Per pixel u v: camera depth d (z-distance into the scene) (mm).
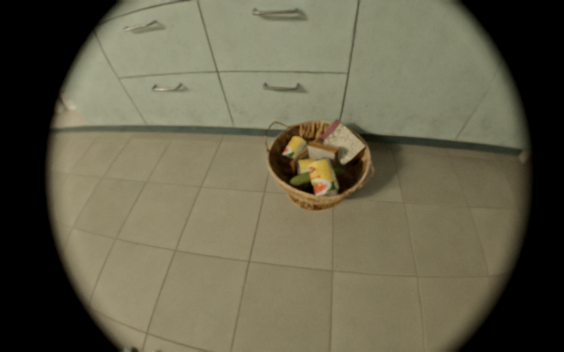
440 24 568
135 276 731
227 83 842
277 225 840
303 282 710
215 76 821
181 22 660
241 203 907
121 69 819
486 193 875
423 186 917
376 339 594
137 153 1125
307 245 787
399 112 851
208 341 608
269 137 1147
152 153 1118
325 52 702
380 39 642
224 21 651
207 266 753
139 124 1110
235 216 871
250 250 785
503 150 992
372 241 784
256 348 596
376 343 587
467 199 865
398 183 934
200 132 1183
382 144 1081
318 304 667
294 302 674
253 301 680
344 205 880
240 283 715
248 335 618
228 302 679
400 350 567
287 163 899
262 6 607
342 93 819
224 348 596
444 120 845
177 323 638
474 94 727
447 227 796
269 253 775
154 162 1076
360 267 730
